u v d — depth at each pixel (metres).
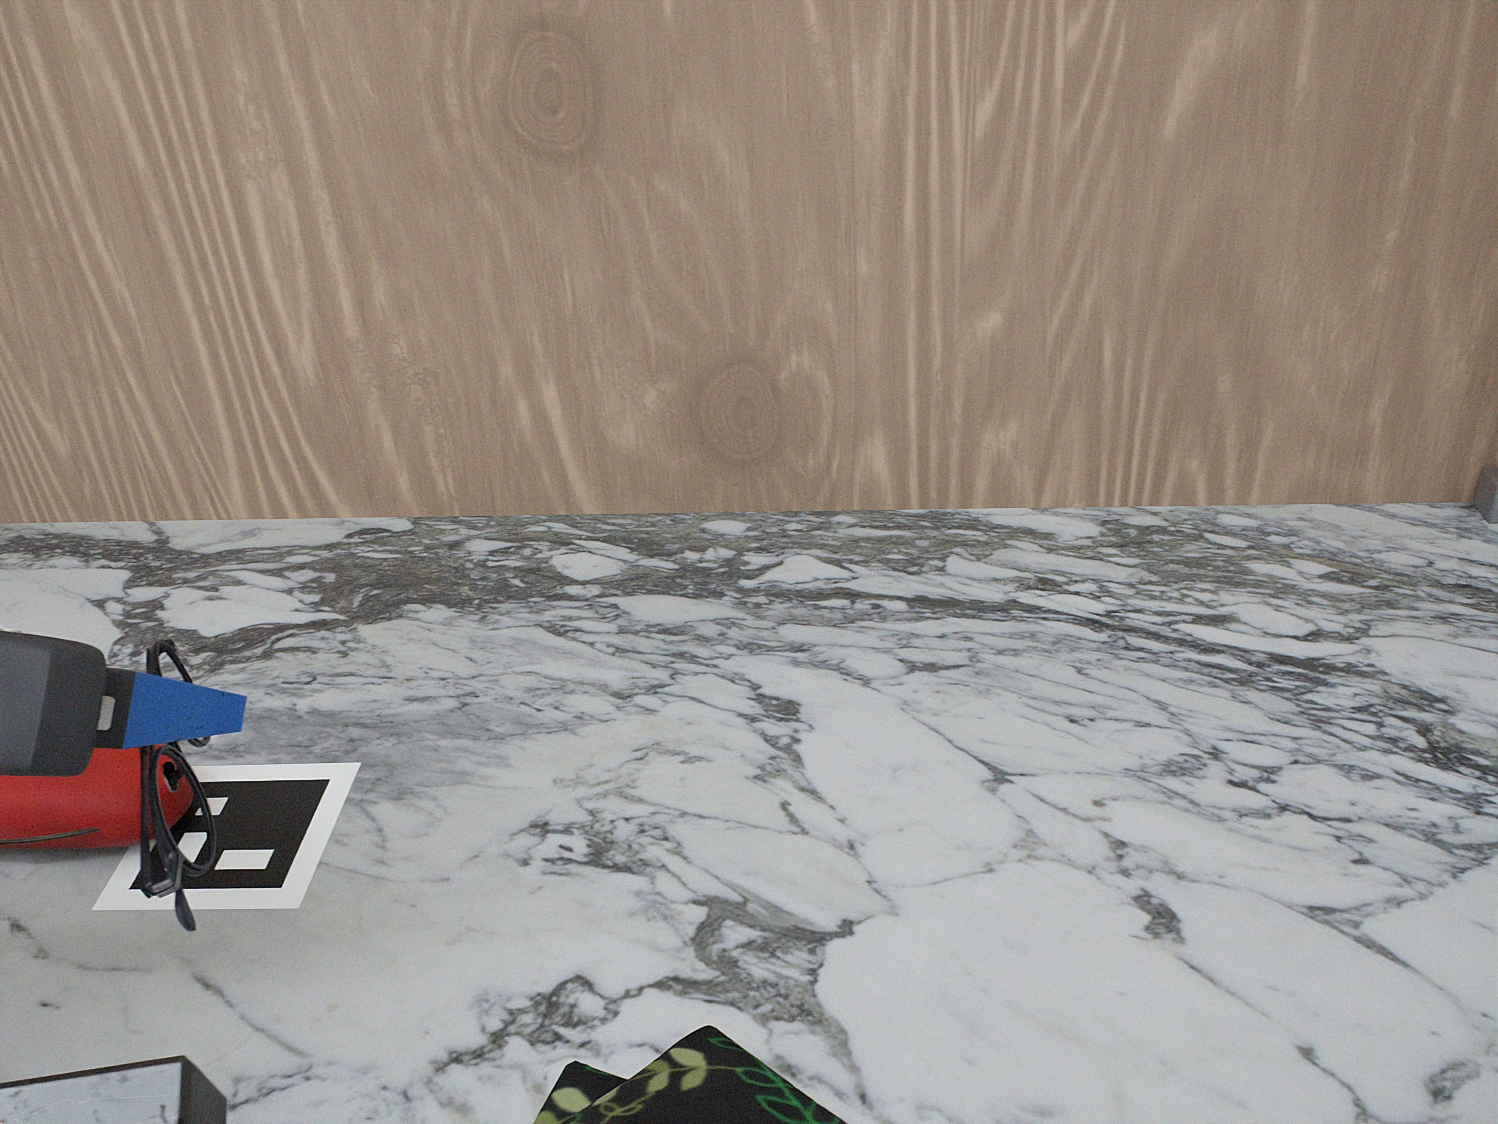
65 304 0.799
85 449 0.857
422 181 0.737
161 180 0.750
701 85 0.695
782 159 0.713
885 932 0.531
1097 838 0.569
